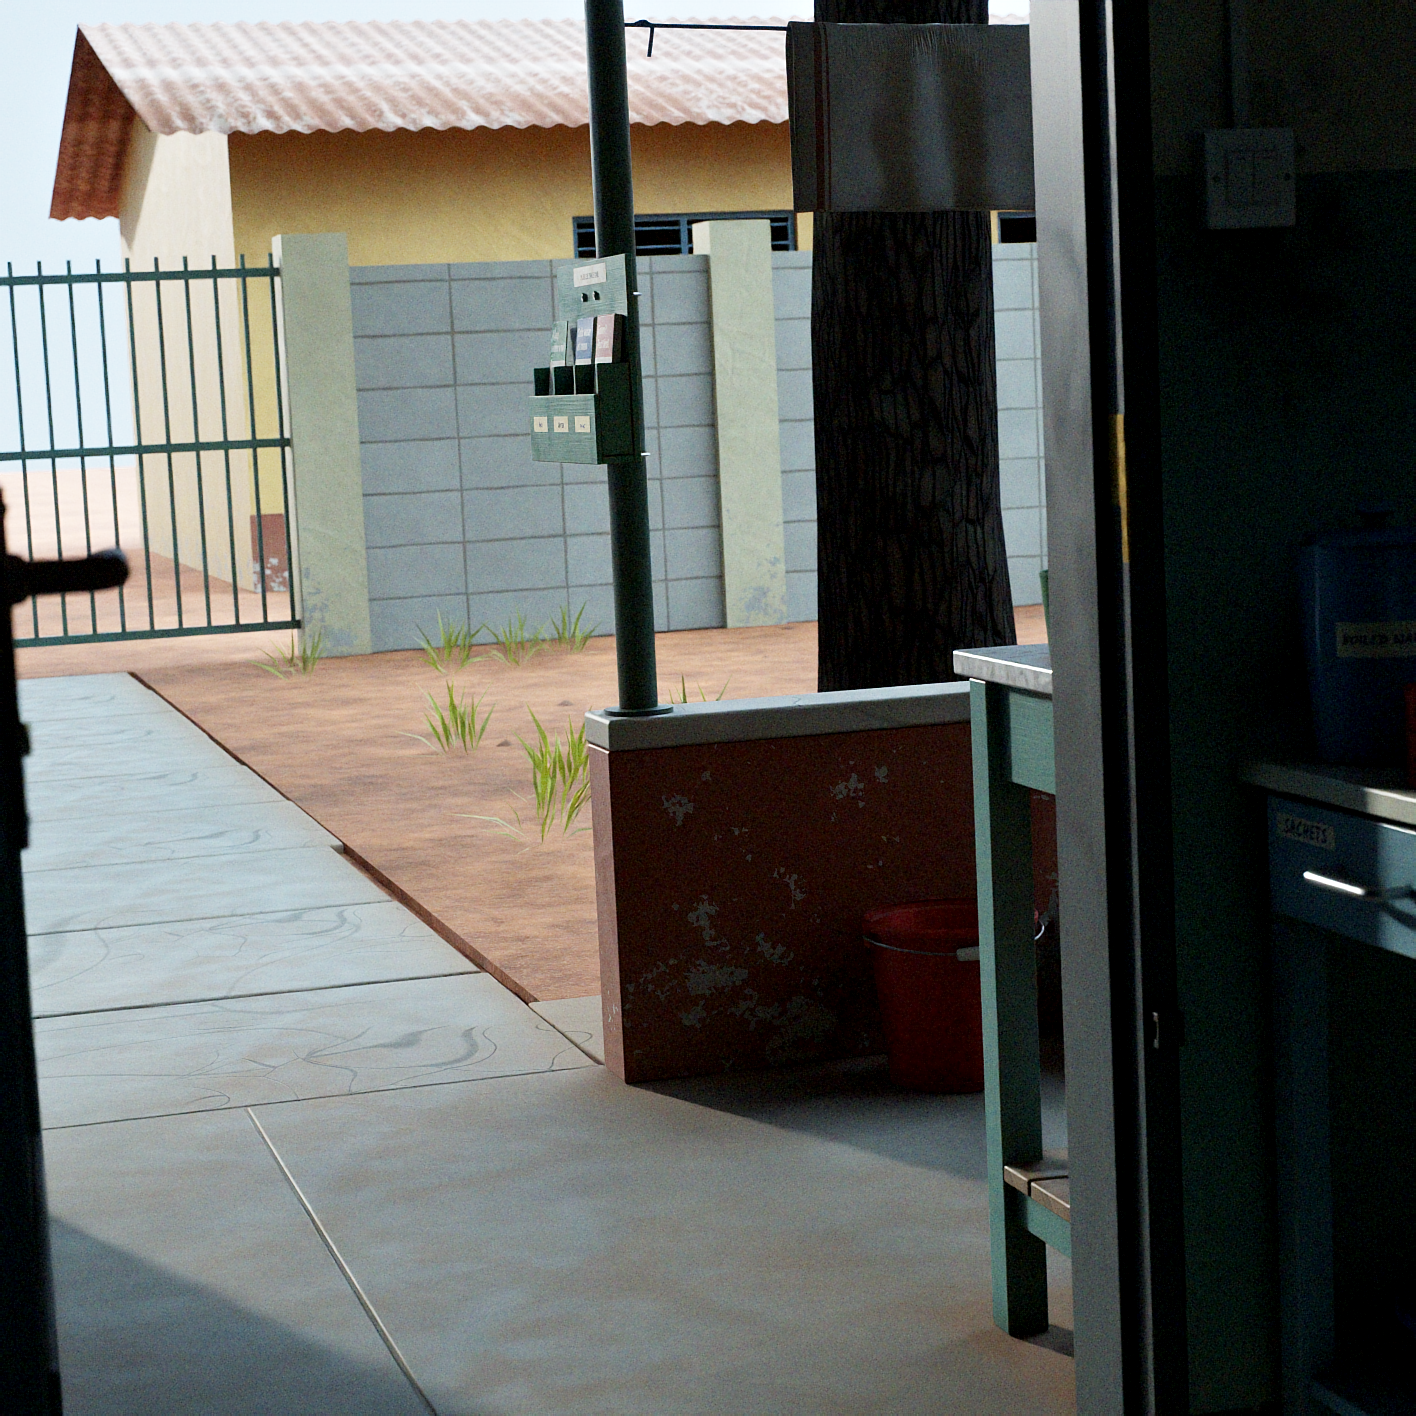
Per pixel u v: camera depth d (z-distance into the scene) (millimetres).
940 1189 3939
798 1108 4410
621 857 4574
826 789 4661
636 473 4558
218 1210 4002
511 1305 3527
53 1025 5260
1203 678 2614
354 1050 4948
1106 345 2593
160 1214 3996
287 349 12327
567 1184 4050
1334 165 2603
